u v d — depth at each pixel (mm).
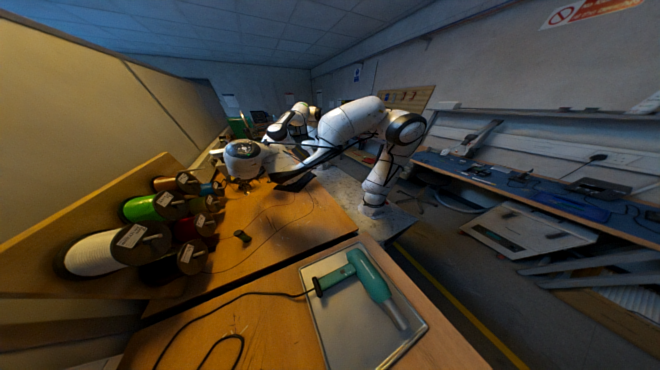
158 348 314
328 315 360
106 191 327
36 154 310
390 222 745
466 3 1196
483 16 1144
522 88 1106
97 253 239
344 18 1634
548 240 892
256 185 933
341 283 424
